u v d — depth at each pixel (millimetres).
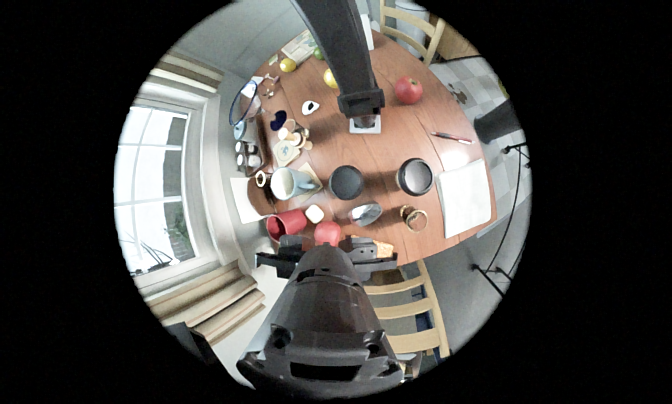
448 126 178
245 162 377
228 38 296
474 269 452
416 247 238
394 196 260
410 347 118
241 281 237
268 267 459
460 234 180
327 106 313
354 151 294
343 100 145
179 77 169
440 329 110
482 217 139
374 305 646
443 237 204
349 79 112
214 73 301
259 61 631
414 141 227
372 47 212
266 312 327
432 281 714
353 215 254
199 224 322
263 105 437
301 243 135
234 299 183
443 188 200
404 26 290
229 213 412
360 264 110
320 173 339
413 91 165
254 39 410
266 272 438
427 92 186
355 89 127
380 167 270
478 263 471
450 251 654
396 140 246
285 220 295
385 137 257
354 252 118
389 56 205
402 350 121
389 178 263
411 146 232
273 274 461
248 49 473
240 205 321
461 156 172
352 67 94
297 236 137
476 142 143
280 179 311
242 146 375
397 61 200
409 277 828
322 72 306
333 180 213
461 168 173
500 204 378
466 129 153
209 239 337
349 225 314
